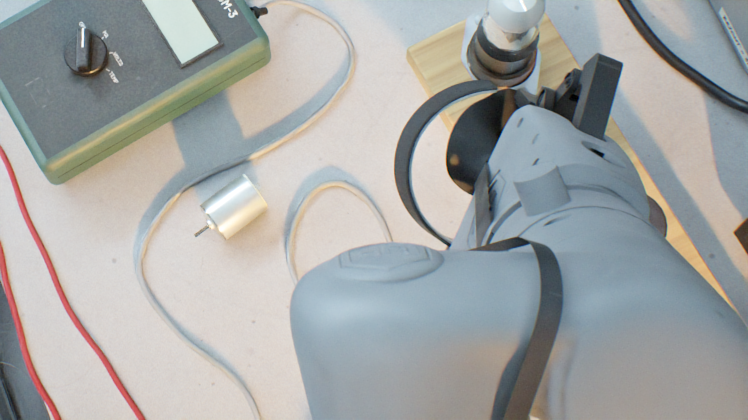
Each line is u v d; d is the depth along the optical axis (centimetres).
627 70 91.7
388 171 91.3
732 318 53.3
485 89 81.1
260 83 93.8
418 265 55.0
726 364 52.8
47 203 92.8
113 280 90.9
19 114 90.4
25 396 89.4
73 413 88.7
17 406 89.4
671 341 52.7
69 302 90.8
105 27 91.5
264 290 89.8
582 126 72.3
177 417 88.0
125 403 88.6
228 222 89.0
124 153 93.3
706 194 88.9
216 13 91.1
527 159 70.1
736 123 90.0
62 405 88.9
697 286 53.7
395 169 83.9
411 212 83.4
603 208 62.7
